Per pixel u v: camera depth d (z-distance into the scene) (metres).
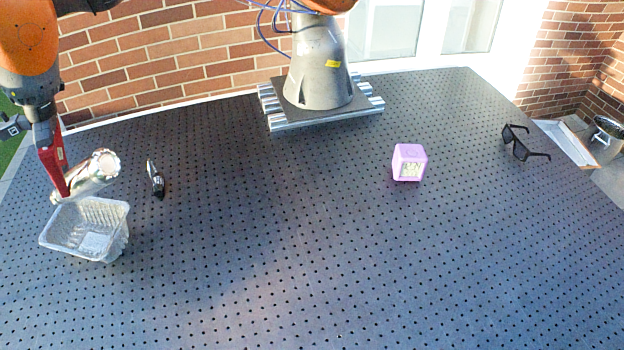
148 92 1.362
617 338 0.532
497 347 0.545
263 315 0.613
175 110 1.107
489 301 0.623
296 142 0.981
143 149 0.960
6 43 0.351
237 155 0.940
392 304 0.629
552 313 0.582
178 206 0.804
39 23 0.373
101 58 1.173
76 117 1.302
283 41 1.405
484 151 0.963
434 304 0.625
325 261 0.702
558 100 2.359
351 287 0.658
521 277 0.654
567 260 0.674
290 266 0.693
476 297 0.629
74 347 0.524
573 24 1.798
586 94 2.429
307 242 0.737
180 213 0.789
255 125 1.040
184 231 0.751
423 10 1.753
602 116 2.097
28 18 0.357
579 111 2.549
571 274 0.645
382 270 0.685
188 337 0.571
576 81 2.260
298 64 0.970
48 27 0.390
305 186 0.857
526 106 2.267
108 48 1.158
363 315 0.614
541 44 1.851
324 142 0.982
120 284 0.640
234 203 0.815
